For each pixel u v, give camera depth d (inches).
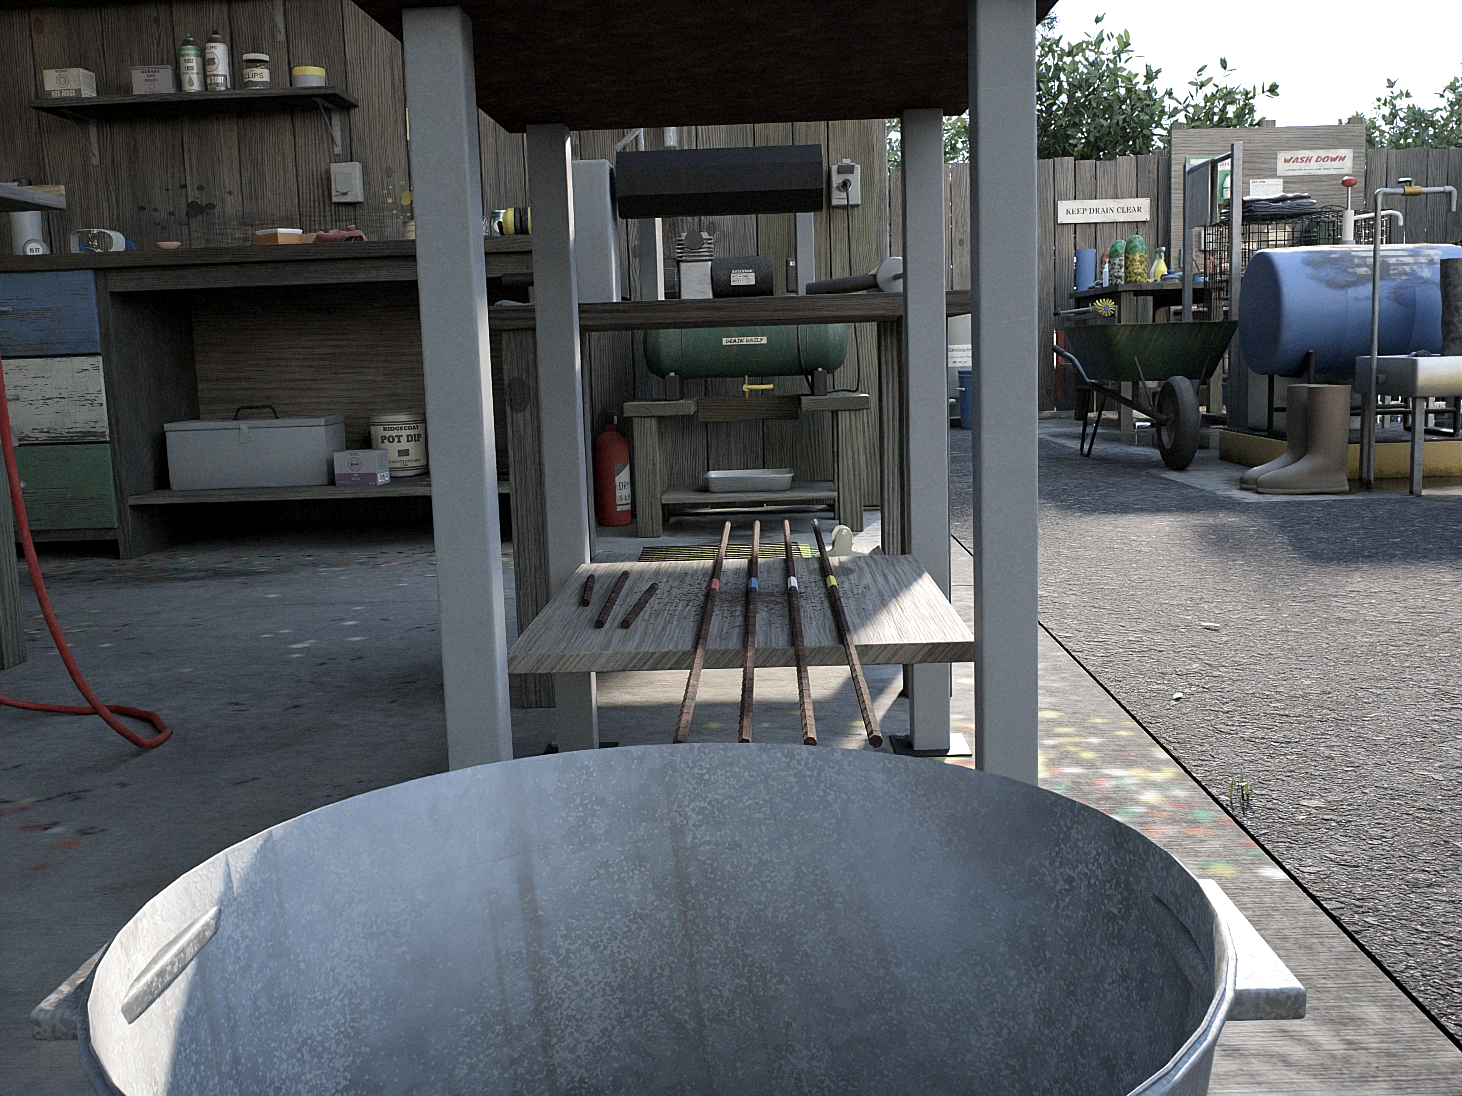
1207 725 75.14
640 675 91.43
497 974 32.38
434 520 47.19
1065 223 364.47
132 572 145.80
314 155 173.06
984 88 44.67
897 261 83.26
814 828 32.97
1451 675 83.98
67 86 165.88
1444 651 90.28
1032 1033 29.32
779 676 89.84
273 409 163.32
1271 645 93.82
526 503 82.01
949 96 64.62
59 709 85.53
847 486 157.88
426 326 46.25
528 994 32.71
